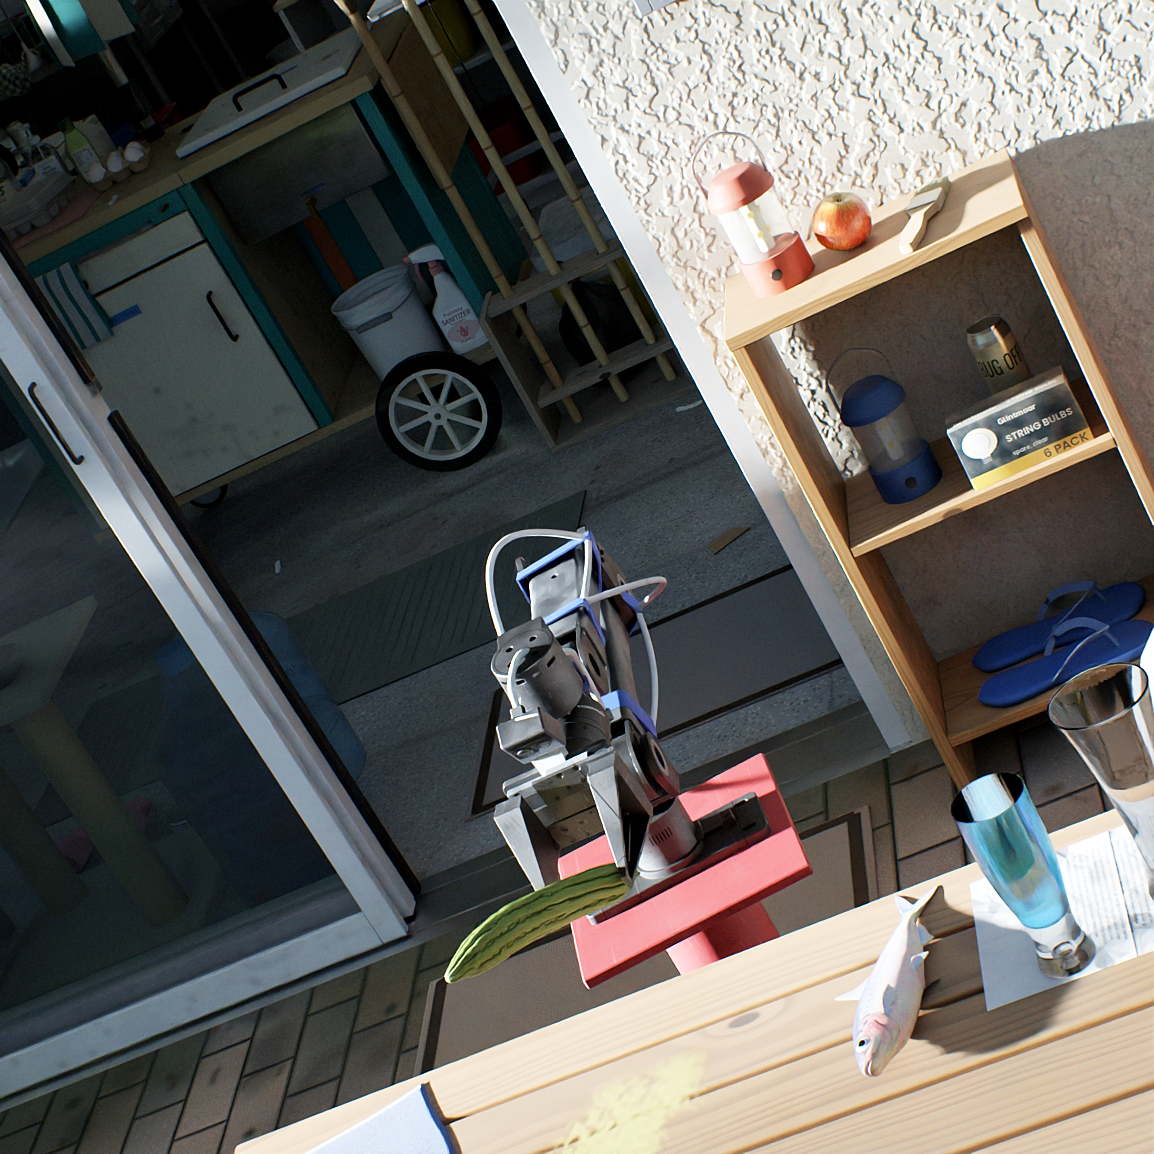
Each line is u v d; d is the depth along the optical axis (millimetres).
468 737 4471
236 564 5954
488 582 2188
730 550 4605
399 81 5499
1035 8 3169
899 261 3086
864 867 3452
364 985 3878
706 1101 1889
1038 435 3206
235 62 9990
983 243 3317
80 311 5600
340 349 6052
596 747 2020
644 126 3275
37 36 9298
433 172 5510
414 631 5016
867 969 1933
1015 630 3536
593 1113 1947
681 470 5064
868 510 3359
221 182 5612
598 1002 3493
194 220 5626
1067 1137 1656
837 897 3422
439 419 5666
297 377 5706
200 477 5824
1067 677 3374
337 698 4914
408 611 5126
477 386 5626
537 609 2297
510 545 5160
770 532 4586
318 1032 3823
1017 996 1810
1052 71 3204
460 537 5362
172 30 10610
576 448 5480
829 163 3281
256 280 5692
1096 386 3155
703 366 3442
